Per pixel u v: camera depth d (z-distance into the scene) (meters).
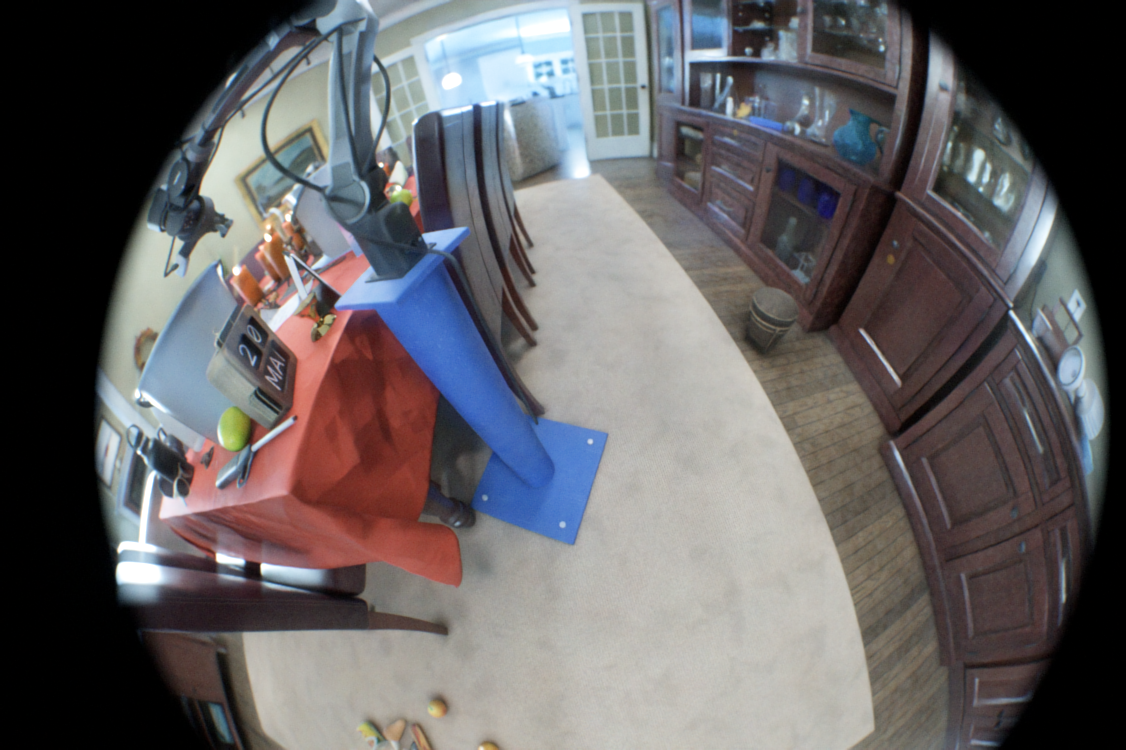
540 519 0.926
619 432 1.065
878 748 0.333
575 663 0.713
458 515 0.823
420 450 0.510
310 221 0.415
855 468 0.902
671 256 1.586
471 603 0.814
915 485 0.735
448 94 3.771
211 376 0.144
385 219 0.239
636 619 0.767
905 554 0.704
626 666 0.699
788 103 0.900
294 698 0.509
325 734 0.454
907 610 0.599
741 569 0.801
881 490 0.842
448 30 0.991
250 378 0.196
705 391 1.116
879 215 0.671
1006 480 0.315
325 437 0.282
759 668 0.641
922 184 0.395
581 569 0.853
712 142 1.297
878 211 0.656
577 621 0.777
